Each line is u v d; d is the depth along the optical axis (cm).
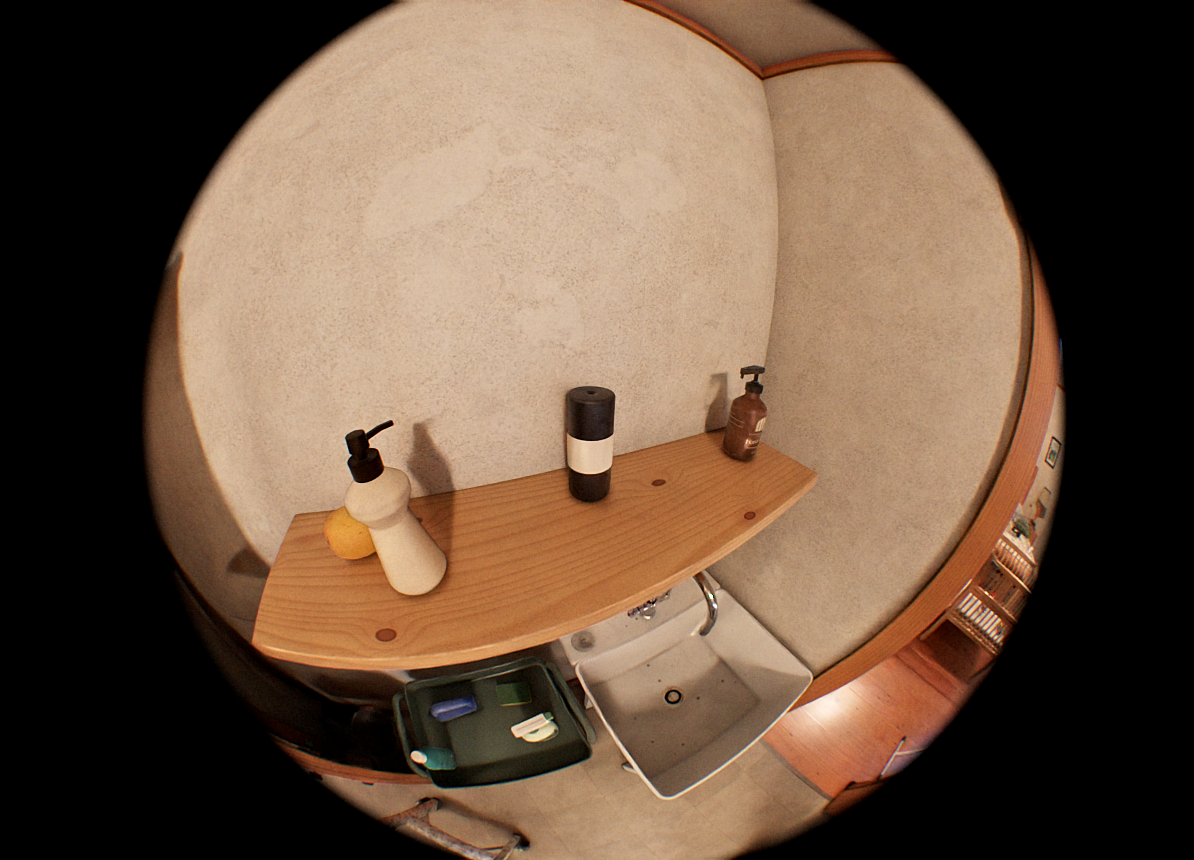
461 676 48.7
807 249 42.9
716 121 30.3
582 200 29.7
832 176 29.6
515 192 25.8
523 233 28.6
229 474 14.2
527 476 41.9
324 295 19.3
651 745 44.2
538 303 33.2
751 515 34.2
